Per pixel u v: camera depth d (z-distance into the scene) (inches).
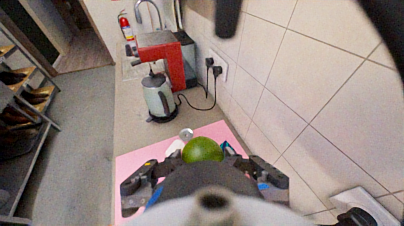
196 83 34.69
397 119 7.43
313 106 11.38
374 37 7.34
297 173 15.11
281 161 16.94
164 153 23.25
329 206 12.69
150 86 22.40
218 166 3.03
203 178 2.48
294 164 15.14
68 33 154.51
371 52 7.59
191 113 29.43
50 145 65.55
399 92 7.11
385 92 7.55
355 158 9.72
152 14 103.27
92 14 91.05
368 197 9.38
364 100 8.42
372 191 9.37
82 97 88.84
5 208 42.05
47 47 114.16
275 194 4.25
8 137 55.94
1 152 54.60
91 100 86.72
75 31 162.65
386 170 8.42
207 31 25.23
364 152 9.16
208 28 24.53
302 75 11.48
